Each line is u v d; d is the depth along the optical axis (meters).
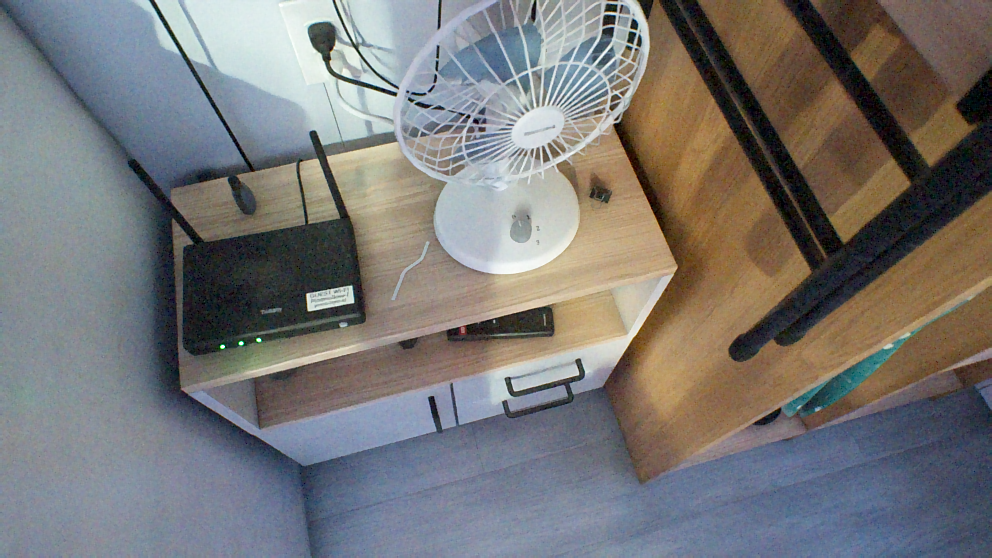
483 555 1.170
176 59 0.664
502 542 1.180
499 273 0.734
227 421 0.889
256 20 0.648
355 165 0.812
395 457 1.250
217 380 0.682
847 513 1.208
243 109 0.750
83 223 0.615
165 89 0.695
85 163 0.649
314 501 1.211
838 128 0.478
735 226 0.657
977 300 0.757
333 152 0.861
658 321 0.933
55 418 0.497
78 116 0.659
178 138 0.764
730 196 0.653
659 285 0.787
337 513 1.202
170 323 0.770
